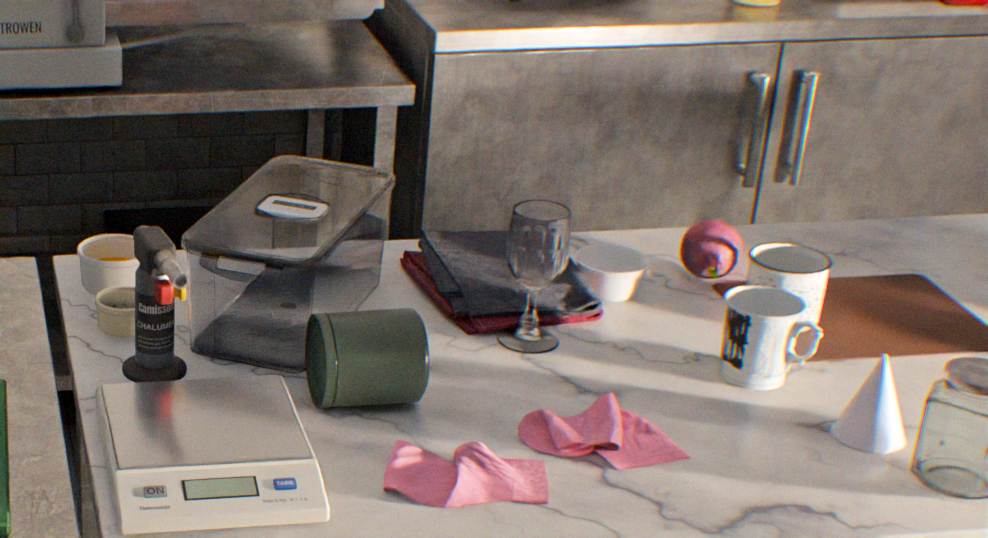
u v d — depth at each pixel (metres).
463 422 1.827
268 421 1.740
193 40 3.520
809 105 3.307
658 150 3.378
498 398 1.875
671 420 1.832
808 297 1.994
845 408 1.800
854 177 3.455
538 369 1.937
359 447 1.779
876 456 1.764
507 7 3.368
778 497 1.692
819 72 3.344
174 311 1.899
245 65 3.368
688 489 1.705
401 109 3.485
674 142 3.374
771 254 2.056
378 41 3.641
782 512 1.667
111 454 1.693
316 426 1.819
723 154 3.398
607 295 2.087
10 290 2.126
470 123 3.306
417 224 3.421
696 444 1.786
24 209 4.027
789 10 3.352
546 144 3.344
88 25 3.157
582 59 3.275
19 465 1.745
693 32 3.277
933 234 2.291
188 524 1.626
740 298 1.919
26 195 4.013
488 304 2.035
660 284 2.145
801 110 3.376
